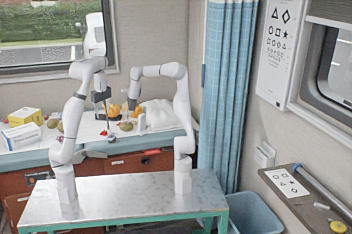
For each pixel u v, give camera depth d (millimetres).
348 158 1207
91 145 1986
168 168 2220
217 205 1600
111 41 2381
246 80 1737
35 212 1571
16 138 1922
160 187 1734
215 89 1712
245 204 1967
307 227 1178
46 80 2386
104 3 2251
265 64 1583
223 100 1726
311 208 1244
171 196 1665
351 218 1164
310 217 1200
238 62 1676
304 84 1380
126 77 2548
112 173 2109
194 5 2310
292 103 1442
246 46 1623
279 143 1643
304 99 1393
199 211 1573
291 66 1389
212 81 1699
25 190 2008
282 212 1705
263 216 1848
